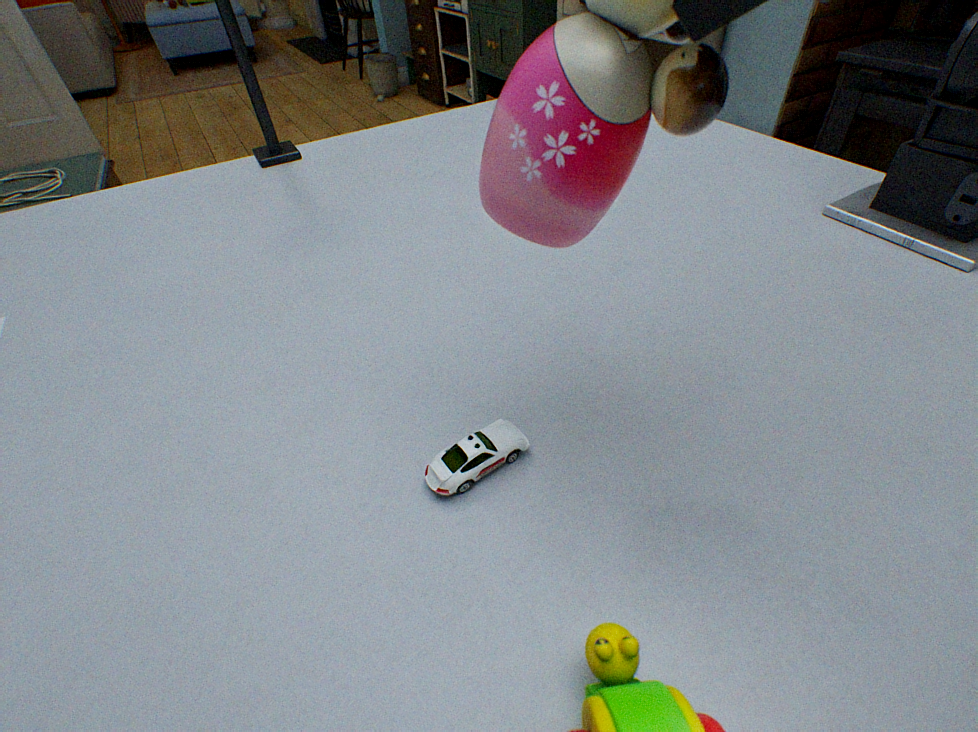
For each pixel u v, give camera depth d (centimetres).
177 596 27.7
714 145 71.3
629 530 29.2
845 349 39.4
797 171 63.7
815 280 46.3
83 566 29.2
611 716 17.9
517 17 244.7
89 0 515.7
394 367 40.5
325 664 24.8
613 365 39.4
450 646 25.1
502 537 29.3
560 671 24.1
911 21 160.9
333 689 24.0
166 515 31.5
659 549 28.3
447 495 31.5
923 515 29.0
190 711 23.6
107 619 26.9
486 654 24.8
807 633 24.8
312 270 52.0
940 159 46.8
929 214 49.3
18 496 33.1
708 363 39.0
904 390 36.0
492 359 40.6
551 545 28.8
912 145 49.3
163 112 377.7
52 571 29.1
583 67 20.6
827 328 41.4
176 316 47.1
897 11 162.9
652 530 29.1
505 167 23.3
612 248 52.2
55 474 34.2
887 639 24.4
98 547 30.1
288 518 30.9
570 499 30.9
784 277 46.9
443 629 25.7
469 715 23.0
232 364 41.7
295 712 23.4
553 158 22.1
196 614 26.9
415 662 24.7
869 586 26.3
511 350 41.3
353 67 453.4
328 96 387.5
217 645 25.7
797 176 62.6
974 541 27.7
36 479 34.0
